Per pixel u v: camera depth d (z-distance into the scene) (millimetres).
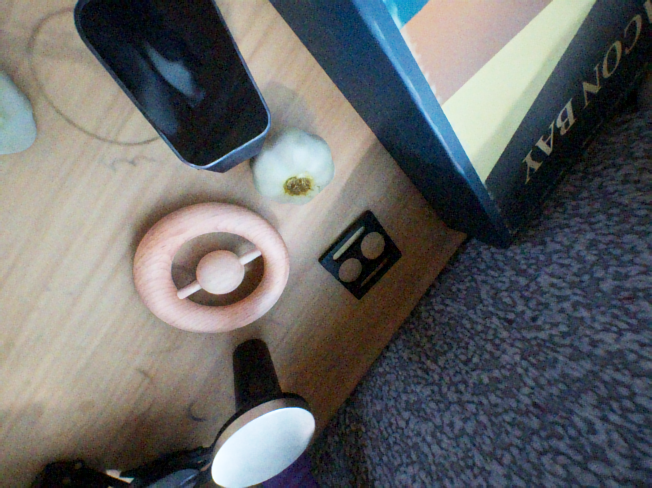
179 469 152
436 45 107
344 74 135
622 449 140
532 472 161
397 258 220
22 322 128
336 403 268
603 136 225
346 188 180
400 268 234
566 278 196
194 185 139
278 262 153
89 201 122
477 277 248
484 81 124
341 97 155
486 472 177
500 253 243
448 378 224
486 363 209
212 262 136
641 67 178
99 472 171
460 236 254
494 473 173
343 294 215
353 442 262
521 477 163
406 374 255
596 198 207
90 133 114
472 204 162
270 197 137
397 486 212
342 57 123
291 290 191
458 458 192
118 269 138
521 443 171
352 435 267
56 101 106
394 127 148
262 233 142
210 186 142
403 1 95
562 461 154
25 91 102
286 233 173
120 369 158
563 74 146
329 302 212
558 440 159
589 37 144
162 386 175
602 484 140
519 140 151
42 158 111
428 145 136
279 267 154
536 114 149
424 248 238
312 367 232
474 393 204
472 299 243
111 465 180
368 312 237
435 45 106
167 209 138
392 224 210
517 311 210
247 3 121
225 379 195
